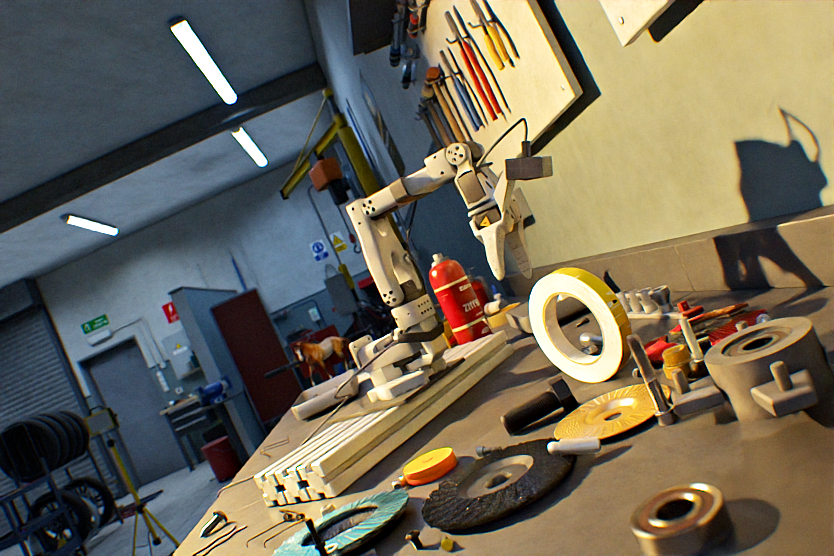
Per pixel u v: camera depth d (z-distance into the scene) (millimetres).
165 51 4270
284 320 8449
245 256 8464
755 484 292
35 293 8055
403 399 724
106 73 4170
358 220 772
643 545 276
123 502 7544
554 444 424
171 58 4404
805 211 572
